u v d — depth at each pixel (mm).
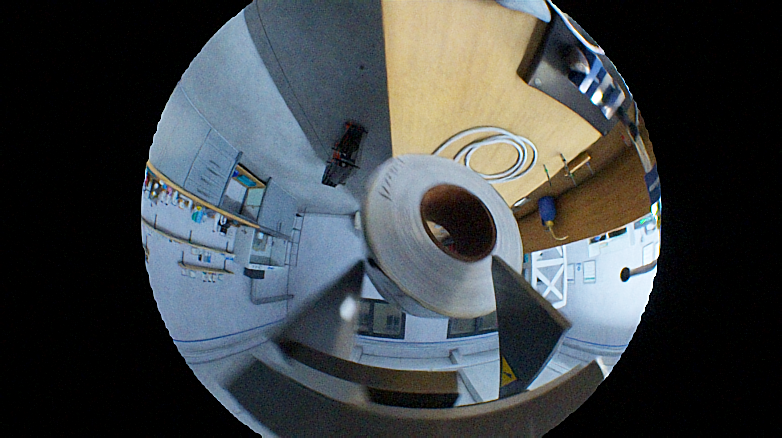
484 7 56
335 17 371
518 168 357
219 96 538
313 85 837
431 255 93
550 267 2844
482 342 2769
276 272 3015
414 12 84
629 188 116
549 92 128
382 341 2978
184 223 787
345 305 74
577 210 356
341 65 719
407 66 166
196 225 1025
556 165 302
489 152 328
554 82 108
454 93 203
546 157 288
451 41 119
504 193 509
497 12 57
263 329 2141
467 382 1674
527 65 115
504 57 119
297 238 3793
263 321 2223
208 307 974
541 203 491
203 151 767
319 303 54
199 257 991
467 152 343
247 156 1526
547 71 98
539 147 266
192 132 512
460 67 156
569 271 2177
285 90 811
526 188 451
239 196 1950
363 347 2972
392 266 84
